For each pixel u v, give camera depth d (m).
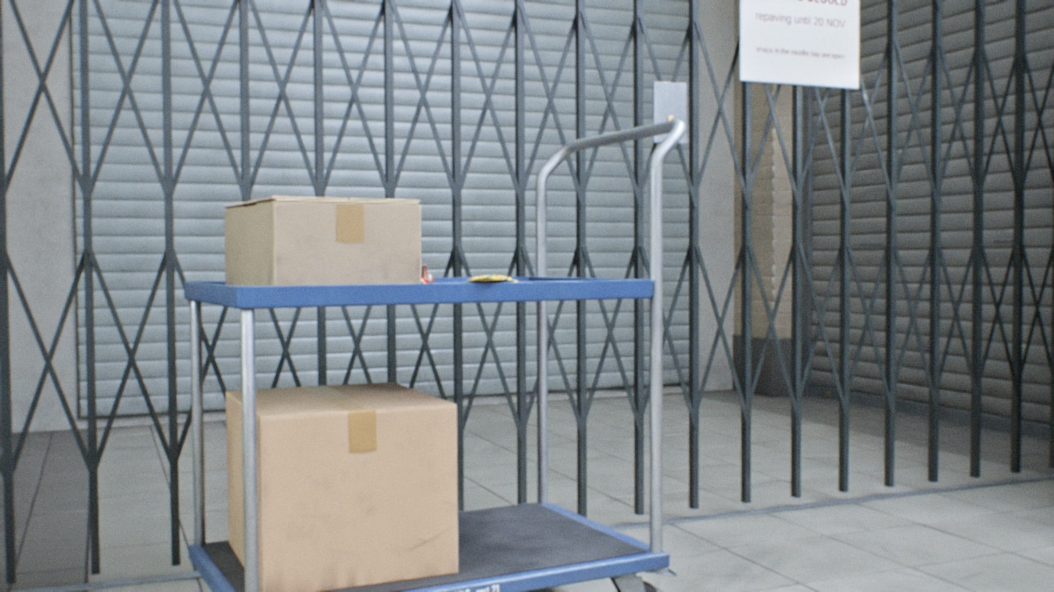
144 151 4.541
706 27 5.608
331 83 4.838
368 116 4.907
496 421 4.655
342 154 4.870
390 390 2.048
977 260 3.231
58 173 4.440
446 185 5.062
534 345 5.269
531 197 5.230
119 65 2.281
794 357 2.991
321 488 1.754
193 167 4.623
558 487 3.300
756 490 3.240
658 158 1.962
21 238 4.395
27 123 2.242
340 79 4.851
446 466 1.844
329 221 1.751
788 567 2.430
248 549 1.639
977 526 2.784
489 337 2.626
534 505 2.370
